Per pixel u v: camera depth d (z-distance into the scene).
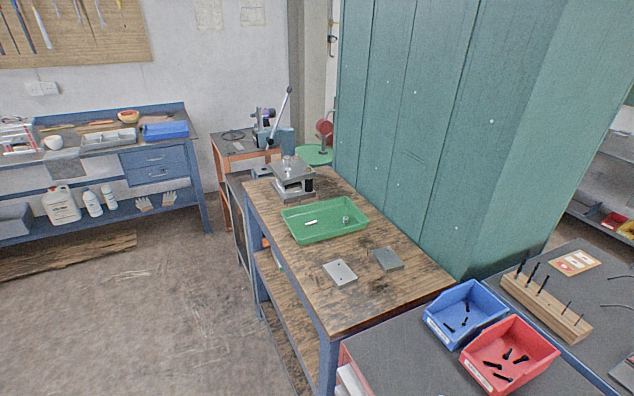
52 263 2.318
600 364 0.760
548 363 0.729
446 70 0.917
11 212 2.455
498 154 0.828
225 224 2.733
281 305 1.428
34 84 2.213
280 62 2.897
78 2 2.097
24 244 2.545
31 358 1.777
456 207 1.001
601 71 0.797
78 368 1.737
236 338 1.904
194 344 1.867
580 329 0.792
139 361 1.776
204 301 2.122
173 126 2.364
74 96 2.372
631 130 2.580
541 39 0.678
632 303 0.913
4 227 2.299
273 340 1.788
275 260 1.648
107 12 2.184
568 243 1.127
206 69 2.663
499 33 0.758
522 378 0.685
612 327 0.846
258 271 1.707
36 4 2.019
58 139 1.990
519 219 1.016
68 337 1.887
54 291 2.165
